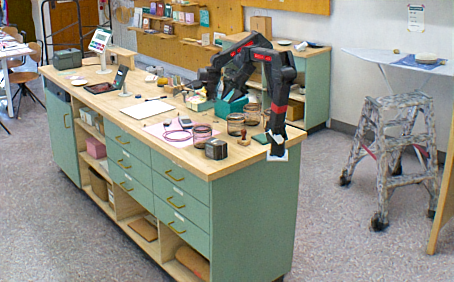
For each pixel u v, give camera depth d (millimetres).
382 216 2400
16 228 2853
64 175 3639
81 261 2486
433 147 2456
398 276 1950
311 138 3916
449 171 1972
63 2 7928
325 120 4067
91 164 2991
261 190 1913
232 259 1871
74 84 3089
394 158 2987
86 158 3084
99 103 2690
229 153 1898
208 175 1733
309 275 2140
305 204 2872
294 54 3947
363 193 2867
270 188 1942
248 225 1896
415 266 1988
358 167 3249
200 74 2186
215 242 1805
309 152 3649
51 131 3659
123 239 2703
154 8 6556
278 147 1775
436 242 2033
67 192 3353
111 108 2591
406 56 3138
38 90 6080
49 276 2341
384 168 2457
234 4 5085
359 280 2005
